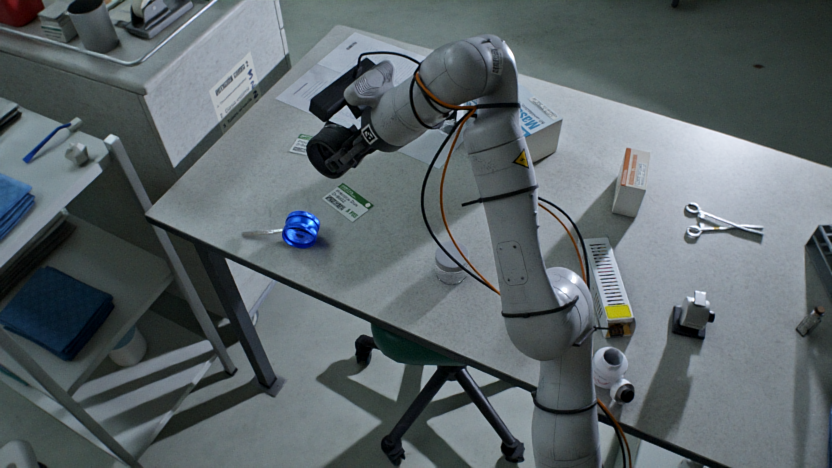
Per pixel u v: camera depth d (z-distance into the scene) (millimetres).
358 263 1089
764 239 1098
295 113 1348
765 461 847
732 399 909
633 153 1137
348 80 884
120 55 1177
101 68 1152
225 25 1262
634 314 1009
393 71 865
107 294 1328
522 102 1219
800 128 2384
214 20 1241
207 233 1141
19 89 1330
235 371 1781
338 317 1897
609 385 916
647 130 1286
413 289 1052
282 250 1111
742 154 1236
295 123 1327
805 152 2298
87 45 1166
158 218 1167
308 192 1199
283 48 1503
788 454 851
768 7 2943
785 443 861
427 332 999
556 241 1108
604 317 973
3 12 1234
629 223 1130
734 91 2534
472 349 977
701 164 1220
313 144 991
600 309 994
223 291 1380
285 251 1110
